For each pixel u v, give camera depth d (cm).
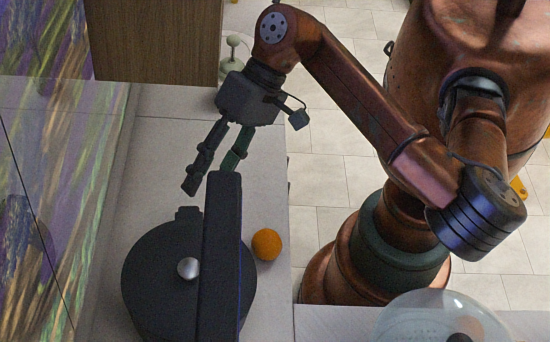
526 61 109.2
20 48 69.2
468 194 72.2
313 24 84.2
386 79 134.9
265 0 203.1
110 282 123.9
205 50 102.6
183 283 109.9
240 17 195.0
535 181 270.7
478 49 110.8
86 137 105.7
